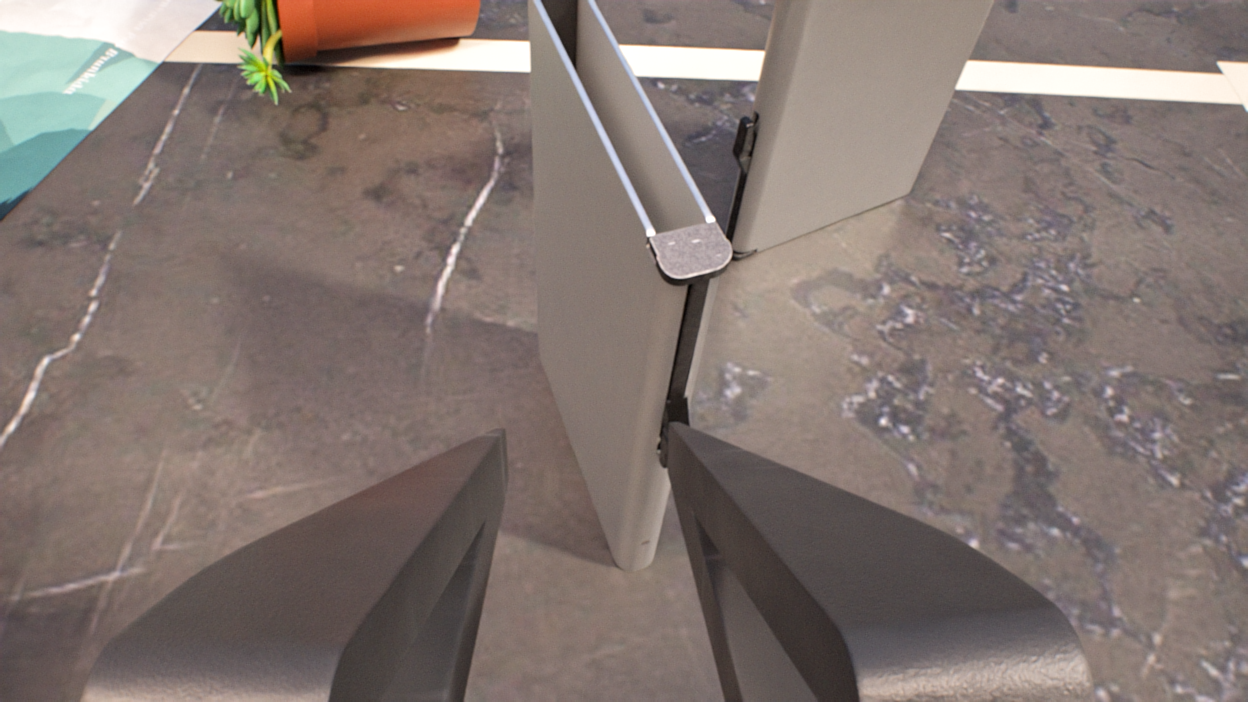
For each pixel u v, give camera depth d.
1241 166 0.439
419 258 0.373
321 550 0.090
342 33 0.405
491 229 0.384
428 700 0.107
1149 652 0.296
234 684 0.068
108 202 0.380
